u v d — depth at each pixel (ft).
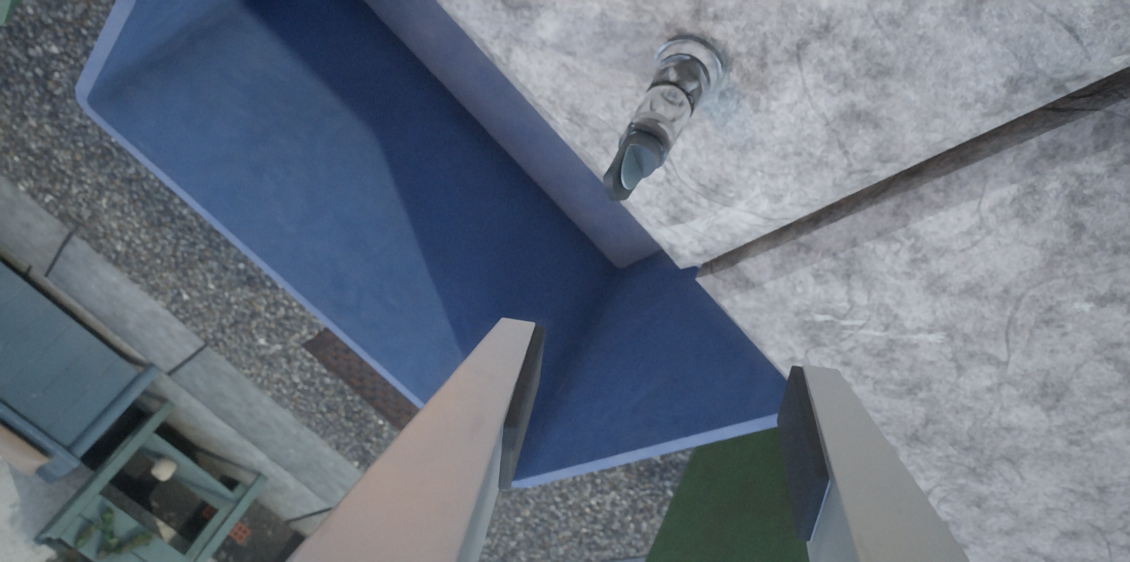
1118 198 1.100
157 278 8.928
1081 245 1.164
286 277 2.602
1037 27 1.007
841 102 1.168
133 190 7.940
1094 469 1.429
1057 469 1.461
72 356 9.933
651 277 3.279
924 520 0.376
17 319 9.691
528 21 1.272
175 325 9.488
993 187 1.162
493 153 3.326
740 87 1.212
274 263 2.591
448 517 0.346
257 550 12.065
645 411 2.587
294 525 12.377
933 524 0.374
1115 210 1.112
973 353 1.362
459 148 3.220
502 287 3.141
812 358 1.508
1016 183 1.141
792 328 1.477
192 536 11.575
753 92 1.210
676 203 1.399
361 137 2.945
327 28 2.998
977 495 1.585
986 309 1.296
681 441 2.350
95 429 9.810
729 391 2.335
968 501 1.606
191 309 9.100
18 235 9.507
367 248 2.820
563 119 1.371
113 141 7.494
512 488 8.985
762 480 3.637
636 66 1.254
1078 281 1.203
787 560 3.153
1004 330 1.310
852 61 1.121
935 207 1.220
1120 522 1.489
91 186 8.189
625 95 1.295
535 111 3.182
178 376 10.404
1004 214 1.178
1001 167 1.152
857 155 1.214
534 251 3.302
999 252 1.222
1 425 9.348
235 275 8.258
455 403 0.422
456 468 0.375
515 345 0.482
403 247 2.914
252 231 2.578
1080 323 1.248
